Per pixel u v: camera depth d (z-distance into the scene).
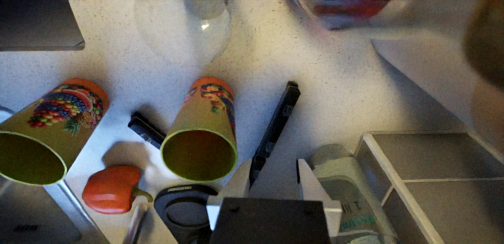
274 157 0.433
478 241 0.258
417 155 0.364
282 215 0.166
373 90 0.356
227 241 0.150
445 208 0.291
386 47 0.264
